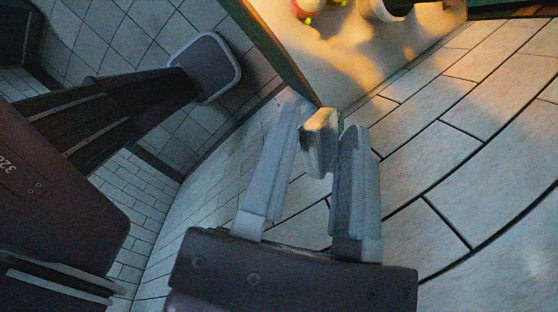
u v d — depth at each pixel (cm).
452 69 25.8
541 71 11.0
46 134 15.5
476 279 9.3
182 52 74.9
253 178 6.2
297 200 35.8
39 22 43.8
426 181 19.6
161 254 71.9
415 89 31.0
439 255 13.3
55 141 17.0
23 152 5.0
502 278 7.6
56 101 18.1
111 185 88.5
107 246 9.9
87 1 52.0
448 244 13.3
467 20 28.8
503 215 10.3
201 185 95.5
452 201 15.5
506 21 19.0
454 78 24.4
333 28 30.8
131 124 36.6
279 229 33.5
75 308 6.8
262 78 115.4
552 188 7.3
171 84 63.5
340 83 39.8
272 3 26.2
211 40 74.7
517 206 9.5
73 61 69.7
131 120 36.5
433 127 23.2
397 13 23.1
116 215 11.8
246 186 55.5
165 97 56.0
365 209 6.3
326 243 24.8
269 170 6.4
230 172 75.2
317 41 32.5
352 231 5.9
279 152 6.9
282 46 32.3
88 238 8.4
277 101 99.7
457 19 28.8
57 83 72.4
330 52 34.4
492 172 13.1
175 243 67.5
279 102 95.5
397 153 26.0
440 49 31.7
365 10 25.8
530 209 8.4
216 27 87.2
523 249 7.4
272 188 6.1
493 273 8.5
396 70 38.8
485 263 9.5
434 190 18.0
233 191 59.8
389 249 17.9
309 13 23.7
